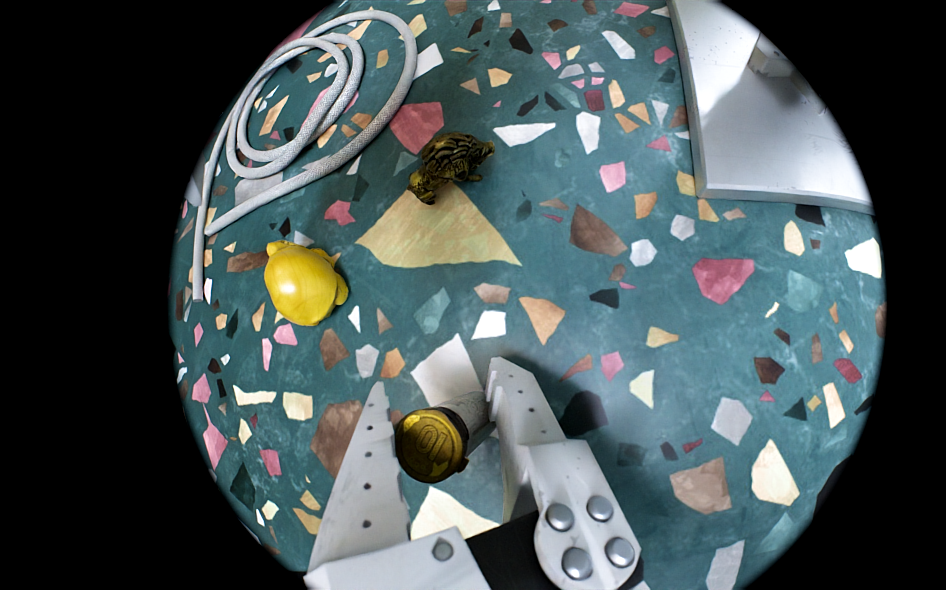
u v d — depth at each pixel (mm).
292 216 183
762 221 143
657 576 124
